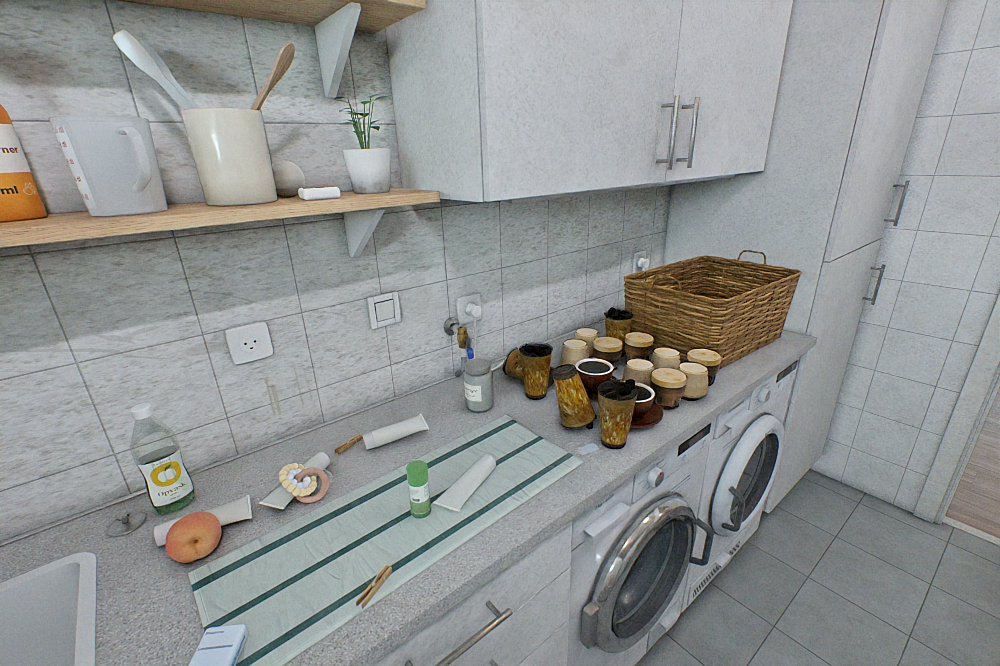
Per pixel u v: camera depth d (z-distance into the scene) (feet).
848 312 6.002
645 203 5.839
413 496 2.730
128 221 2.134
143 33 2.524
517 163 2.957
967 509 6.623
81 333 2.702
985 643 4.864
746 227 5.496
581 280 5.453
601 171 3.478
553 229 4.929
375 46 3.298
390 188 3.518
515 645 2.984
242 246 3.109
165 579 2.451
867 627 5.065
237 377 3.315
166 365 3.017
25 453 2.689
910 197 5.745
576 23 2.952
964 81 5.147
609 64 3.231
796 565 5.836
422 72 3.088
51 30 2.311
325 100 3.188
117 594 2.375
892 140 5.183
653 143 3.784
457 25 2.698
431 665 2.488
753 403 4.781
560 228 4.992
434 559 2.505
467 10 2.601
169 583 2.427
